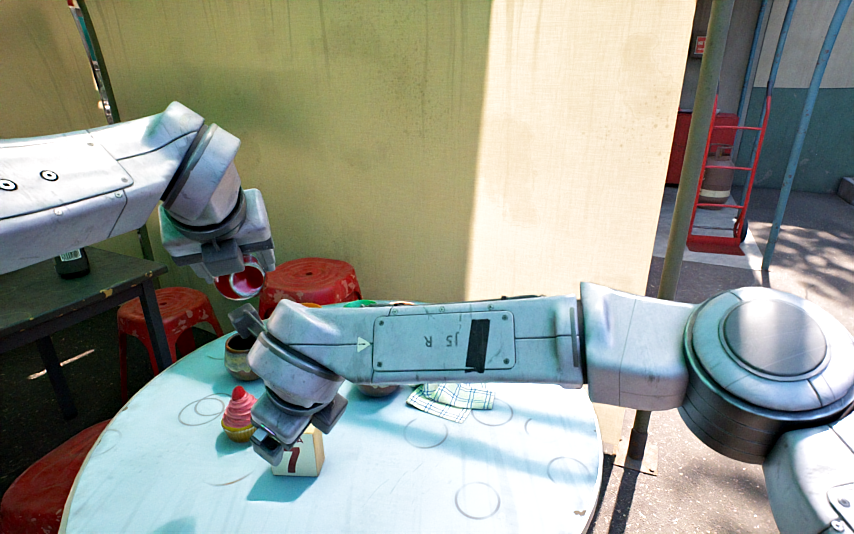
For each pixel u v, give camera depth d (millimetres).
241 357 860
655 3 1246
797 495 253
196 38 1843
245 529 610
